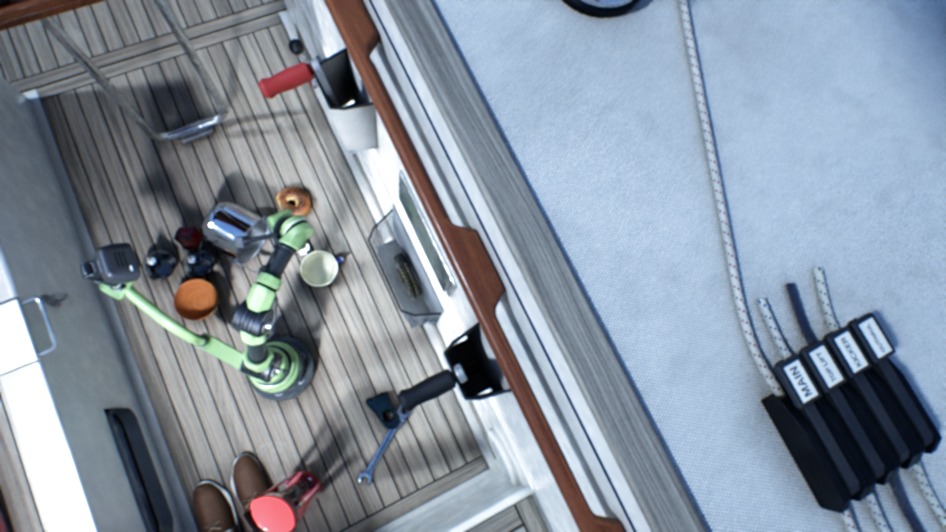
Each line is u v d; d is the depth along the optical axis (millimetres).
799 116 747
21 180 1464
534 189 673
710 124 726
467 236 760
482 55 708
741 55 759
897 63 790
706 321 660
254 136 1792
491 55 710
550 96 706
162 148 1745
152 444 1540
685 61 745
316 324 1676
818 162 733
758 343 662
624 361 636
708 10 770
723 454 625
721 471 620
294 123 1820
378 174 1459
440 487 1611
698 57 749
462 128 670
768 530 611
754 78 753
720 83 744
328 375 1646
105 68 1783
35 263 1352
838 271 698
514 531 1205
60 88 1749
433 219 762
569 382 665
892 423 605
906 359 681
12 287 1198
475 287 745
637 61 735
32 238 1390
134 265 1227
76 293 1490
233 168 1758
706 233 688
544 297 633
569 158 689
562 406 736
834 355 613
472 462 1638
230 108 1804
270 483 1557
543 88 708
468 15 719
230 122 1793
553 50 723
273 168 1775
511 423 1148
